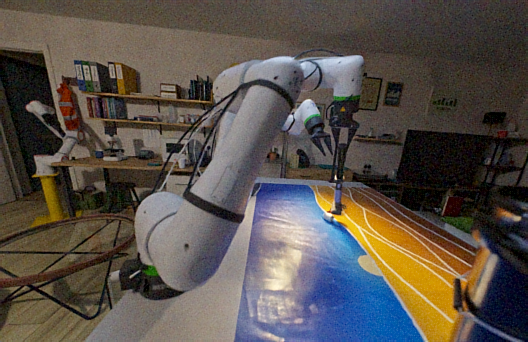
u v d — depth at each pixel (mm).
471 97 2906
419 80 2781
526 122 2939
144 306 464
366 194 1489
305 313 473
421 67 2736
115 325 416
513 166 2945
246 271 599
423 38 2205
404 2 1647
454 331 363
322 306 496
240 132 371
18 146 2911
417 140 2782
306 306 492
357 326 450
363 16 1877
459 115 2965
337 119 810
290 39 2446
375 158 3042
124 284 480
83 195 2575
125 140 2684
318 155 2957
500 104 2970
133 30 2360
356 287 565
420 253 758
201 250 332
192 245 327
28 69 3003
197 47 2459
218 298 499
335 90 740
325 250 735
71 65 2405
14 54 2814
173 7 1942
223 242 356
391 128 2935
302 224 931
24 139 2991
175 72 2514
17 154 2900
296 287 550
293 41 2495
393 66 2703
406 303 522
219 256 359
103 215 1688
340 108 750
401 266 673
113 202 2727
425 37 2181
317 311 481
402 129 2953
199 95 2435
